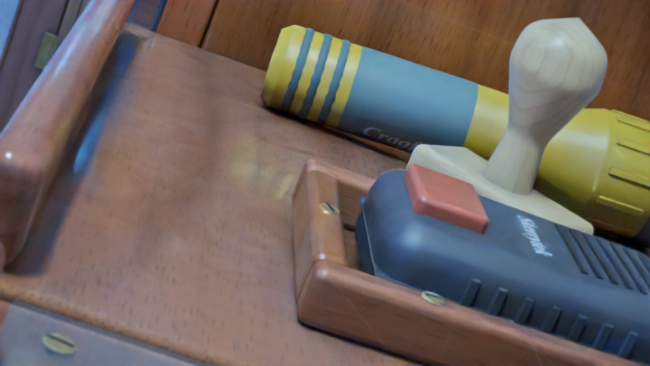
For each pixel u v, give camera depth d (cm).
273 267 35.6
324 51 49.3
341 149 49.0
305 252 34.5
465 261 34.0
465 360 33.0
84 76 35.6
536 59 43.2
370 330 32.7
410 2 55.6
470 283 34.0
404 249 33.9
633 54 56.7
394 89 49.3
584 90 43.3
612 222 50.3
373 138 50.4
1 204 28.4
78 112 33.8
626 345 34.7
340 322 32.6
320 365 31.0
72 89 33.9
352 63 49.3
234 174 41.7
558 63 42.9
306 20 55.6
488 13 55.9
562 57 42.9
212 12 55.5
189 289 32.2
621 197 49.5
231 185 40.6
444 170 45.6
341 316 32.5
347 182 40.1
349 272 32.6
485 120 49.6
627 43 56.5
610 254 38.0
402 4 55.6
